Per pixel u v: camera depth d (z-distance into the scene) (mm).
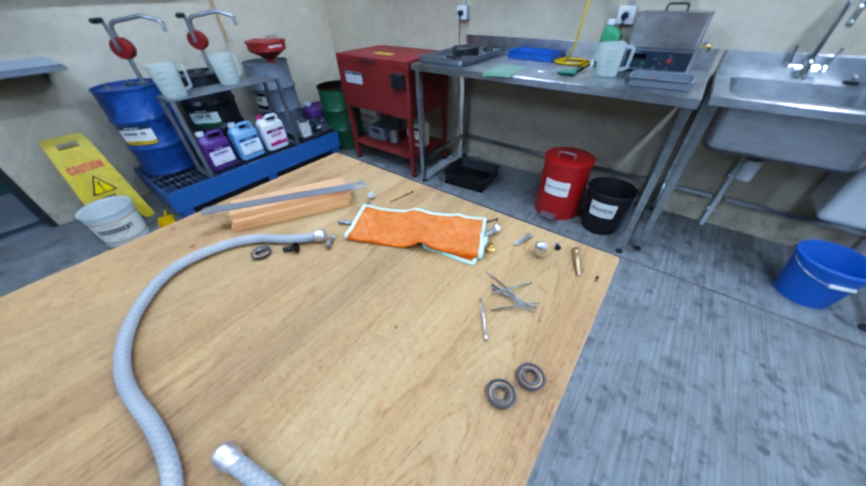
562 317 447
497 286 496
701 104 1777
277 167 2582
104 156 2264
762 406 1167
